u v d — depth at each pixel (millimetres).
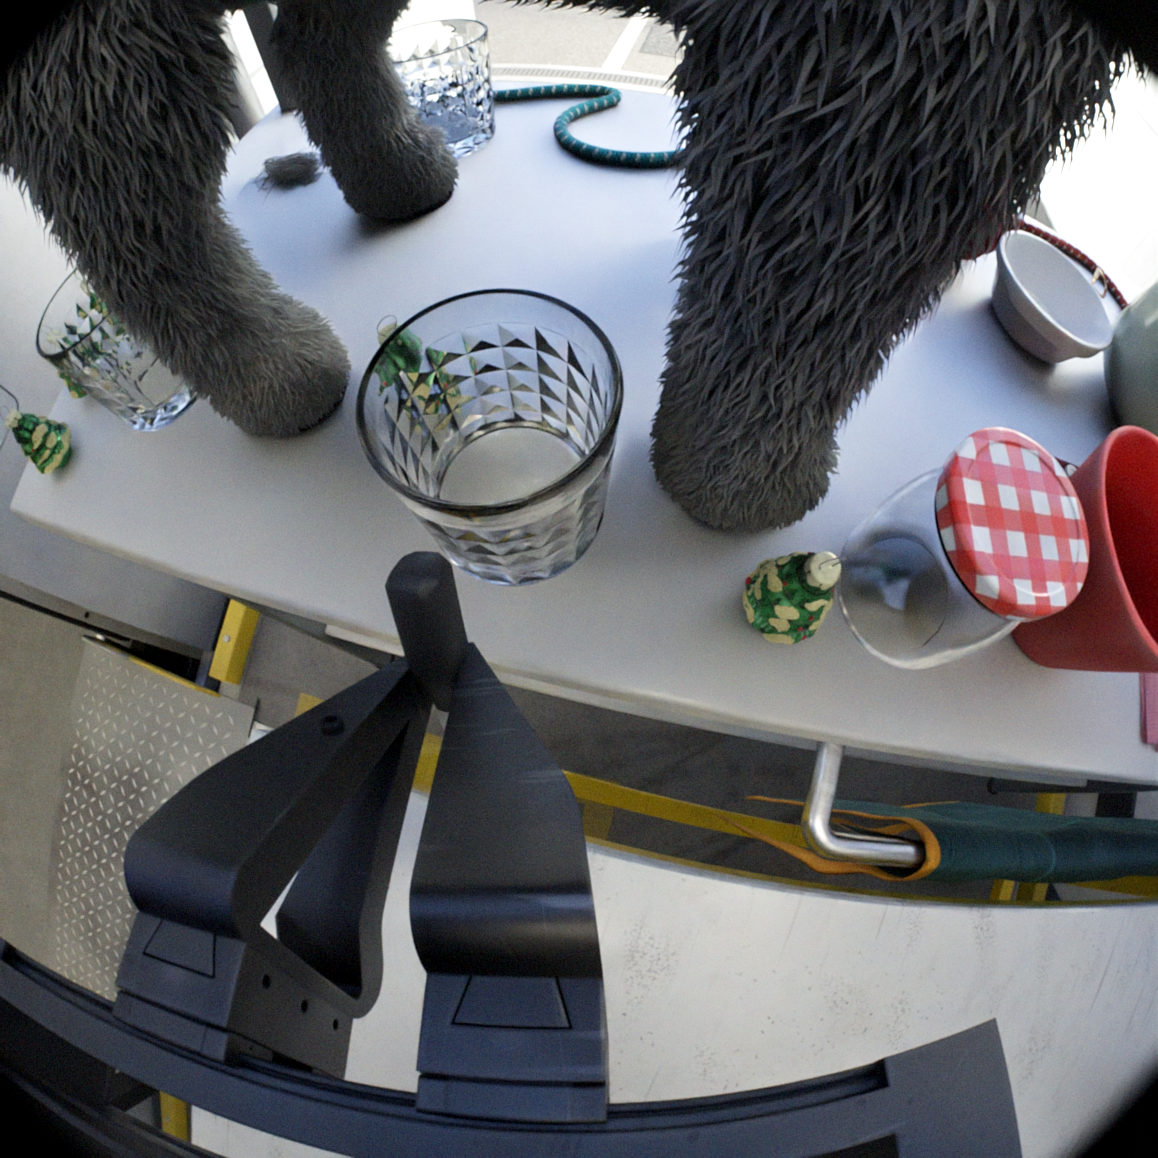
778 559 220
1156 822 362
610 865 232
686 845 953
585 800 980
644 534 260
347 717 93
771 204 97
